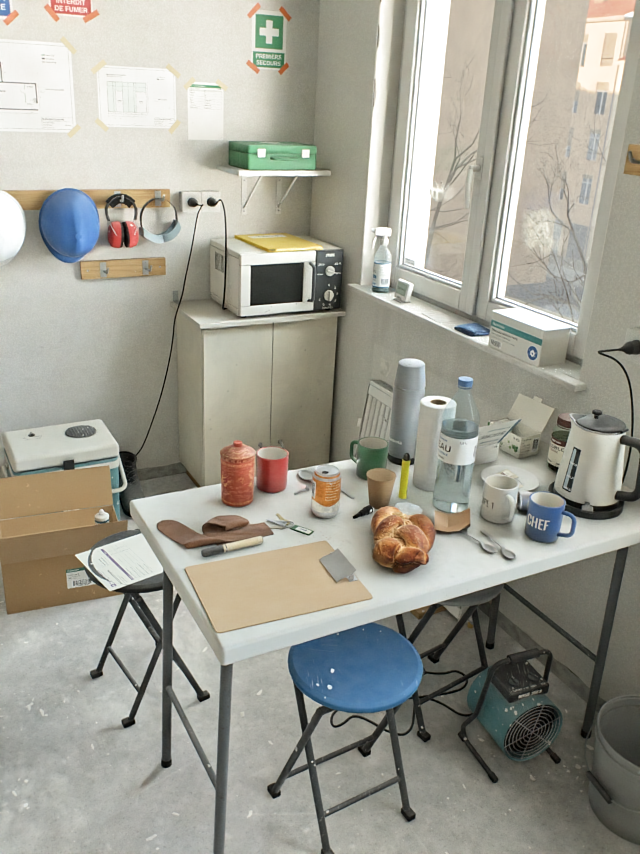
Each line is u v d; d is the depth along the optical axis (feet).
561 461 6.408
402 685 5.766
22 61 9.067
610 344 6.917
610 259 6.787
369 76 9.626
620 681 7.371
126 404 11.186
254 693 7.716
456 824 6.432
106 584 6.748
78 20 9.181
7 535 9.351
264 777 6.780
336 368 11.413
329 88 10.494
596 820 6.532
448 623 8.888
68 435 10.094
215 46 9.992
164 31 9.652
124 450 11.430
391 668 5.939
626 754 6.948
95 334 10.615
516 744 6.852
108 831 6.221
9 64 9.018
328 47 10.371
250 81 10.354
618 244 6.690
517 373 8.028
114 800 6.492
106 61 9.474
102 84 9.543
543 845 6.288
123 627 8.556
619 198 6.615
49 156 9.561
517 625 8.593
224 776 5.457
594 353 7.092
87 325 10.521
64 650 8.167
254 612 4.908
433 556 5.620
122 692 7.645
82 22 9.207
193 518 5.958
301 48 10.508
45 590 8.722
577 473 6.205
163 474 11.870
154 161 10.155
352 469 6.858
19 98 9.188
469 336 8.453
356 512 6.158
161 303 10.887
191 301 10.983
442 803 6.617
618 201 6.628
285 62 10.471
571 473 6.244
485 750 7.178
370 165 9.919
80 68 9.372
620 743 6.908
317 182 11.139
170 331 11.096
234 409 10.763
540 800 6.692
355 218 10.374
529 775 6.935
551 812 6.584
